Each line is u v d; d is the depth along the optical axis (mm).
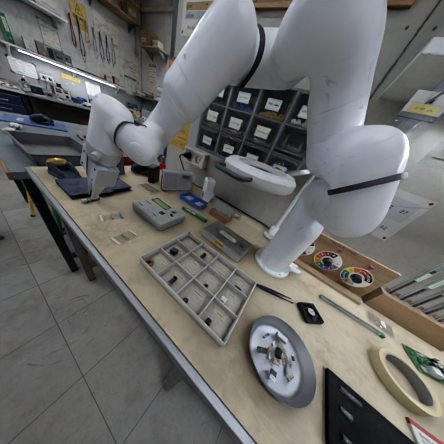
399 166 198
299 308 379
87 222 411
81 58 2440
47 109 2453
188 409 679
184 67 227
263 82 300
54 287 909
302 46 184
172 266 364
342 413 233
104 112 274
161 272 333
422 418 268
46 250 1078
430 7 319
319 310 398
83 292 933
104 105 270
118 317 881
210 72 227
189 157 791
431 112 257
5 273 895
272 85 299
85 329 797
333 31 169
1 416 542
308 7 162
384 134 184
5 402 565
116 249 368
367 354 337
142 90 3320
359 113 224
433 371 335
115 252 360
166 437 605
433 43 228
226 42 203
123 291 295
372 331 393
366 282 445
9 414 549
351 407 243
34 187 639
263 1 455
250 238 589
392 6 339
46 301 844
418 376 305
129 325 866
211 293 323
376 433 226
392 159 192
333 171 225
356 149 198
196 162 791
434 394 286
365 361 322
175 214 513
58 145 859
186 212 607
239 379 238
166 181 690
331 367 292
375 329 401
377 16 162
